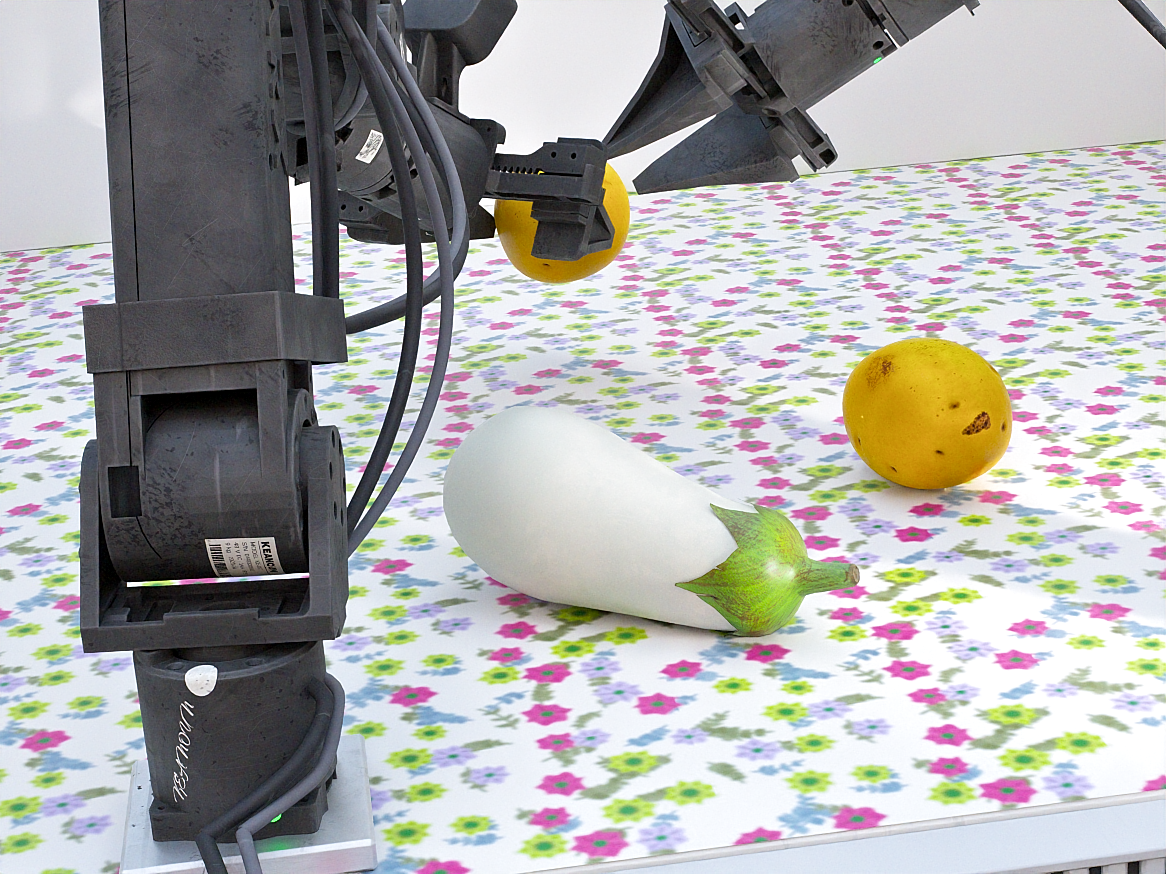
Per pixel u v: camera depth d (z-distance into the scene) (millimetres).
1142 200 1512
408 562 955
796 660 831
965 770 737
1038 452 1035
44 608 933
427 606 906
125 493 707
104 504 687
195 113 691
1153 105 1689
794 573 833
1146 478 992
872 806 718
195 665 690
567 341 1273
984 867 682
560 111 1626
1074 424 1070
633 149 1142
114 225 694
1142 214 1473
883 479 1014
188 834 703
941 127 1671
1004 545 927
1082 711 773
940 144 1674
